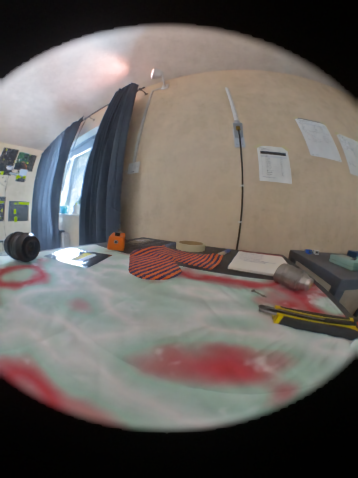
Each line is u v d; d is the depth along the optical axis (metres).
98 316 0.100
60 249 0.299
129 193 0.785
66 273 0.178
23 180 1.623
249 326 0.090
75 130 0.964
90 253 0.299
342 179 0.273
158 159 0.690
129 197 0.786
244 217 0.523
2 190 1.287
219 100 0.490
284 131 0.379
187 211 0.633
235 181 0.528
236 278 0.214
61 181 1.023
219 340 0.078
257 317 0.102
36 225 1.502
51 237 1.145
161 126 0.671
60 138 1.164
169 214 0.675
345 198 0.280
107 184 0.655
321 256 0.283
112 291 0.153
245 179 0.508
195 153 0.597
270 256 0.350
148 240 0.560
